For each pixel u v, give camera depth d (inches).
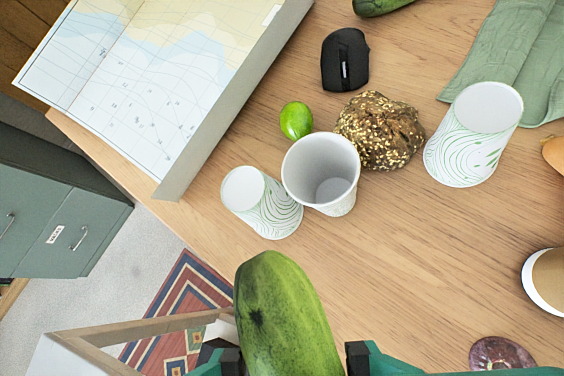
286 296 5.37
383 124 14.00
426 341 12.50
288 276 5.63
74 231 53.20
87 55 23.02
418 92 15.55
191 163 15.73
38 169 45.74
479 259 12.65
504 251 12.43
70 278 57.66
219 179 18.27
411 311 12.98
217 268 16.68
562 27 13.99
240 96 16.36
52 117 26.05
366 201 14.93
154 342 51.60
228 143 18.78
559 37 13.89
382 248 14.08
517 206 12.71
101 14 22.65
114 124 22.92
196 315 35.87
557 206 12.24
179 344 49.93
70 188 48.65
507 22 14.37
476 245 12.83
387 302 13.39
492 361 11.41
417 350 12.52
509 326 11.71
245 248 16.44
